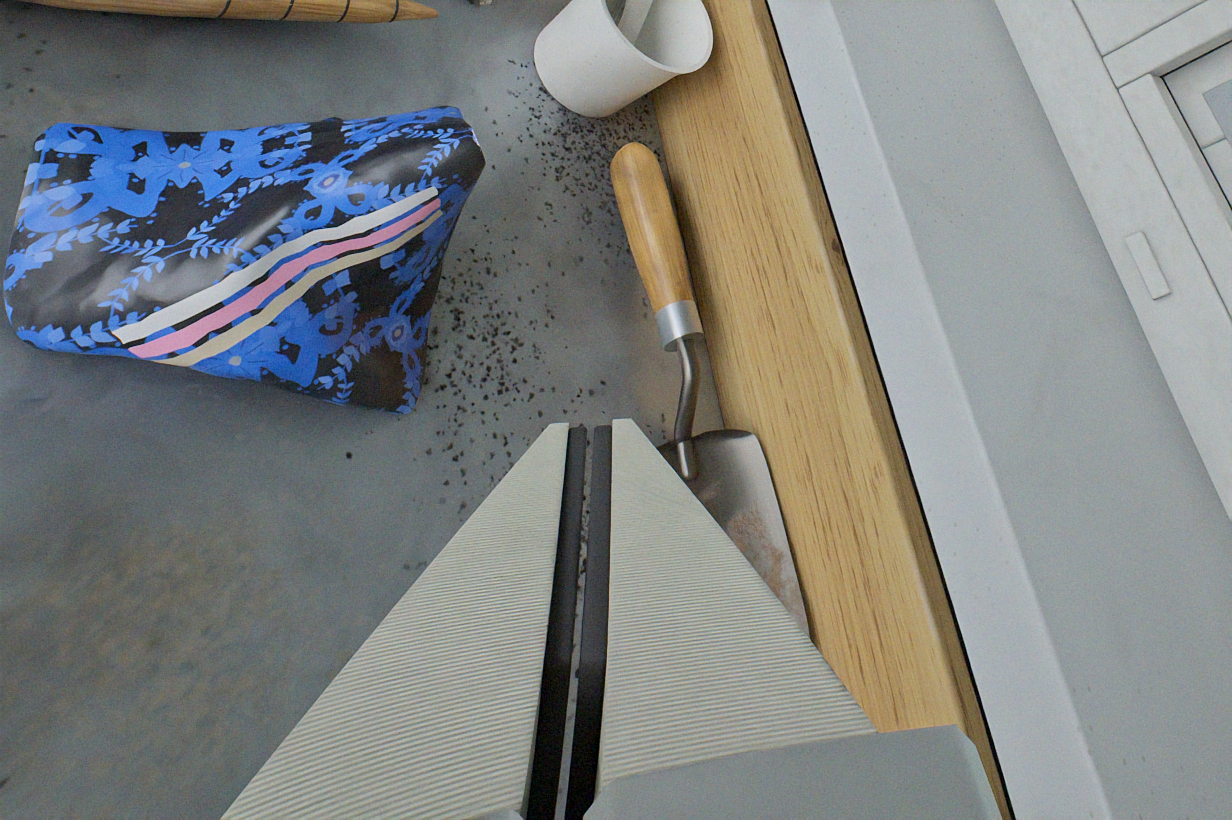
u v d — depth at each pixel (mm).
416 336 437
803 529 498
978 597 421
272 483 379
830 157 519
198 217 376
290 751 71
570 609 84
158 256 360
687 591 84
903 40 563
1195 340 527
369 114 485
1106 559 440
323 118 467
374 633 79
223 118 434
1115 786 386
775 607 83
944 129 539
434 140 396
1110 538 447
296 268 374
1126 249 559
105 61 414
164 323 353
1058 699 394
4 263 362
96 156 388
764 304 543
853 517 481
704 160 597
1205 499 499
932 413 451
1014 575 413
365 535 392
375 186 379
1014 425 450
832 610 479
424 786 68
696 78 617
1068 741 390
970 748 68
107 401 360
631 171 561
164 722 340
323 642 369
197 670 347
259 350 368
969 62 590
